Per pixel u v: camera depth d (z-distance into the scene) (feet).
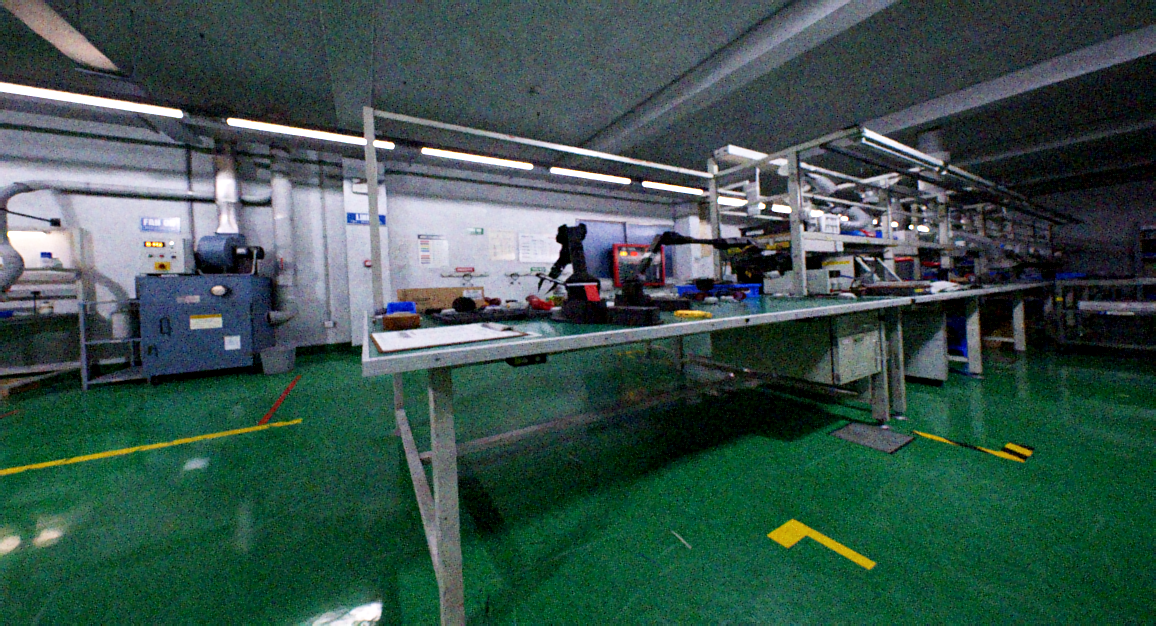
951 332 8.966
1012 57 7.862
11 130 7.756
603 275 15.810
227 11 5.921
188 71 7.467
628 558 2.297
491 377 7.018
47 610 2.043
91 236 8.278
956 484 2.992
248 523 2.766
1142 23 6.894
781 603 1.946
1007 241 11.274
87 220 8.255
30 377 7.271
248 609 2.010
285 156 9.421
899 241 7.091
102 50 5.196
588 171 10.423
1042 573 2.087
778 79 8.447
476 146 11.896
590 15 6.254
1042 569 2.115
